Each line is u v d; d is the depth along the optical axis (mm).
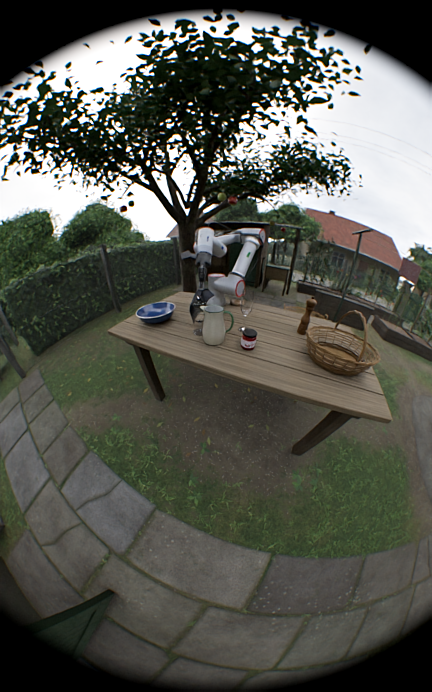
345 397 454
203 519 600
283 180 1344
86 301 2315
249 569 334
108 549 325
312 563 287
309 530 481
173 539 481
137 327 816
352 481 665
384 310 3355
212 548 454
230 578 291
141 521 538
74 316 2107
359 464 748
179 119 404
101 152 403
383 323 2323
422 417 854
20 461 496
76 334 2162
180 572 310
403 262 1116
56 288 1677
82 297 2158
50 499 418
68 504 462
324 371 563
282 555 383
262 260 3956
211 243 632
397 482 499
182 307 1041
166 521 565
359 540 295
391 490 475
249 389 1396
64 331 1998
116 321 2498
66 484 567
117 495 634
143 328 806
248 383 544
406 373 1485
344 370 504
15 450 536
